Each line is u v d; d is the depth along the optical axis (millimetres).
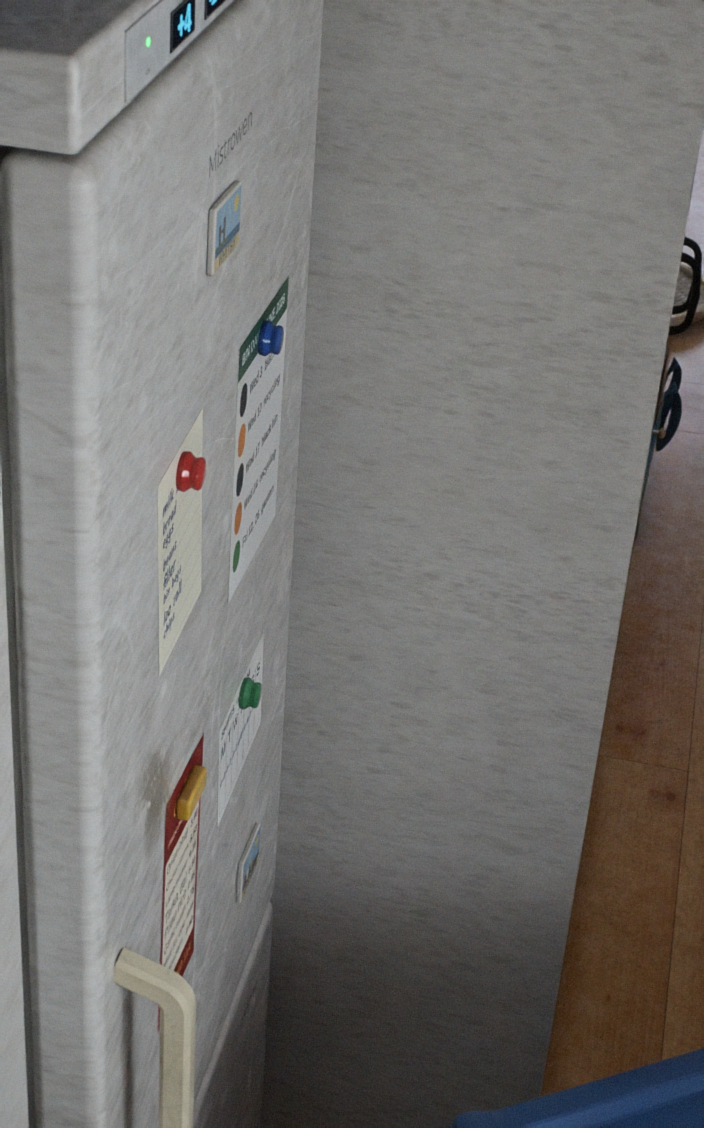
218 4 1112
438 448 1672
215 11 1113
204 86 1100
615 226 1533
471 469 1676
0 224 953
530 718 1801
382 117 1526
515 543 1706
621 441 1632
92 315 964
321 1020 2067
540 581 1721
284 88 1311
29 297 959
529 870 1898
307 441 1695
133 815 1223
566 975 2787
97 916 1182
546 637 1751
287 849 1949
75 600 1052
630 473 1646
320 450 1697
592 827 3084
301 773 1893
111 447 1032
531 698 1789
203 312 1188
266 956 1876
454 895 1935
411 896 1948
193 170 1107
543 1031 2007
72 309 958
